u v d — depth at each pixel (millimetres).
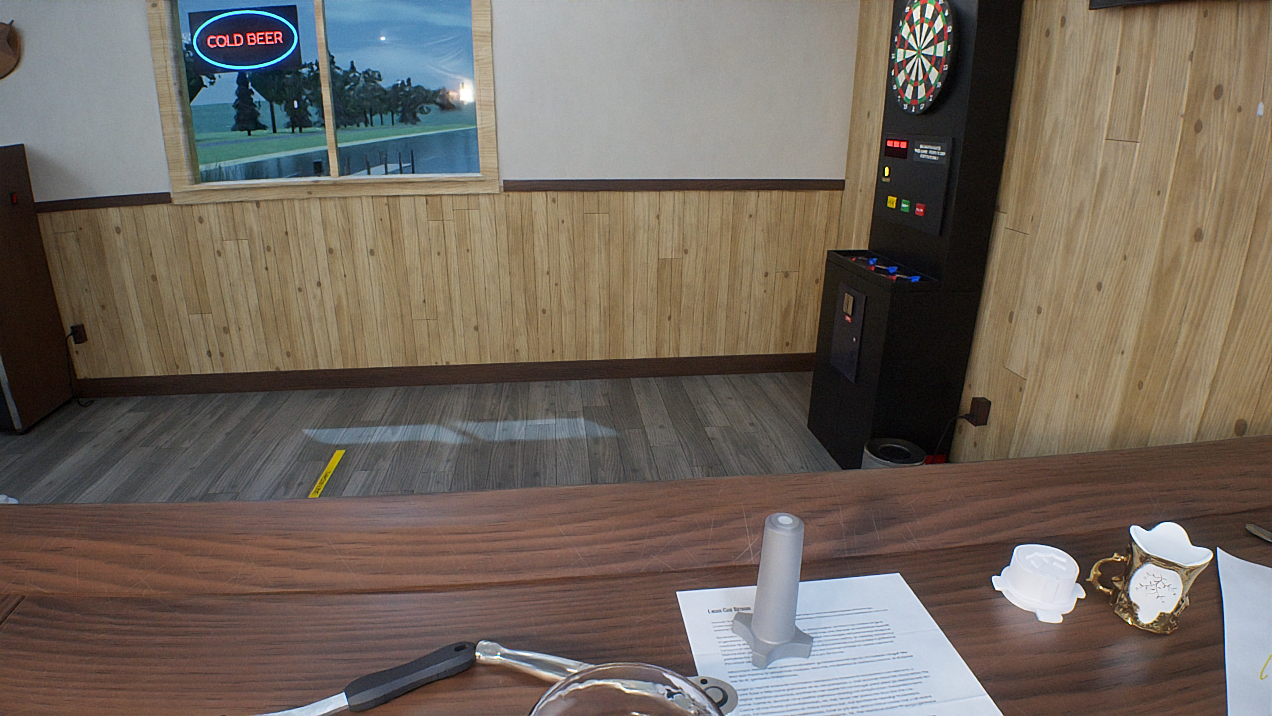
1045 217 2146
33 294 3204
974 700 462
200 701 450
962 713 451
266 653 499
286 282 3550
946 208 2404
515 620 545
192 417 3400
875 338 2596
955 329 2543
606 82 3383
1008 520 657
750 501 662
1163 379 1699
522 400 3653
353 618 542
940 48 2310
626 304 3823
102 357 3558
